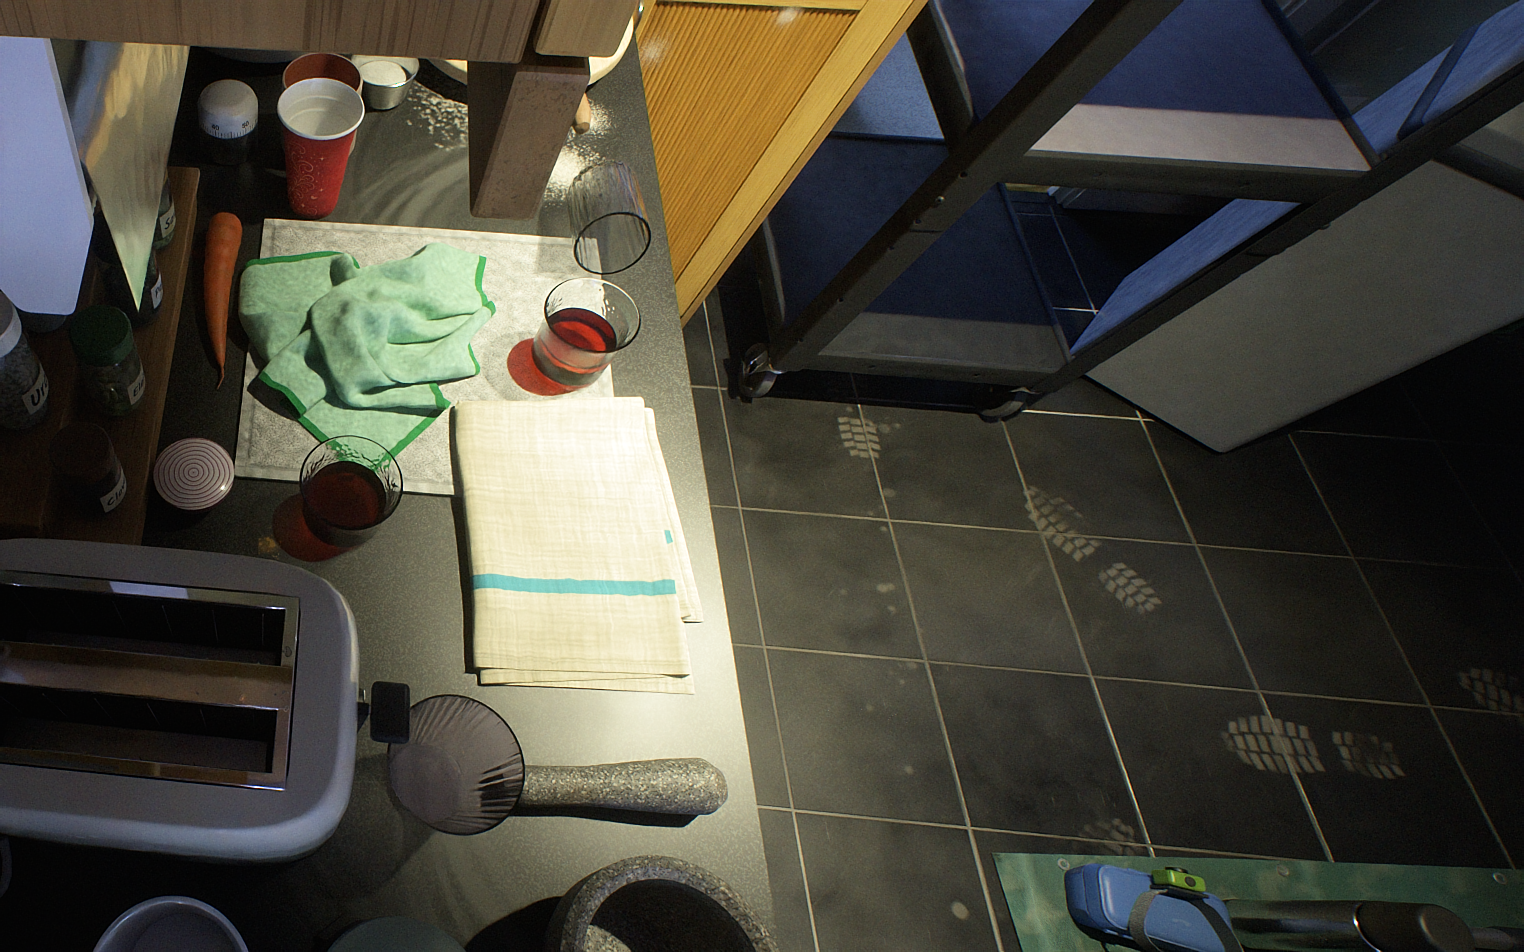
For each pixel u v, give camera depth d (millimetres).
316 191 775
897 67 2246
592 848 564
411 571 653
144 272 381
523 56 182
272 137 865
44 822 405
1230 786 1439
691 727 598
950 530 1654
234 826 394
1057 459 1720
